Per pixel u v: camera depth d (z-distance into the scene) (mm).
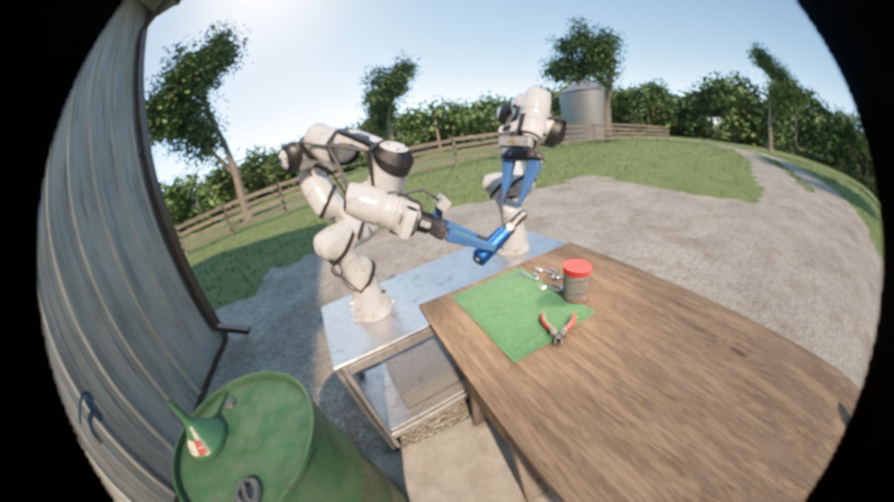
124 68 561
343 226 830
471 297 778
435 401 1097
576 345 533
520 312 674
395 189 627
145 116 1041
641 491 232
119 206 833
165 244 1373
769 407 223
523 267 889
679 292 590
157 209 1271
